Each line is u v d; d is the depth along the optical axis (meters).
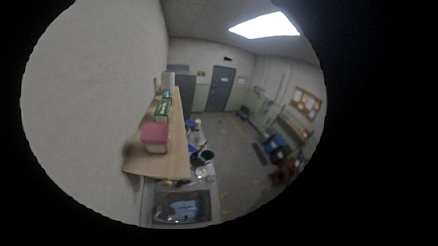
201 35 1.465
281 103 1.103
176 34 1.542
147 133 0.218
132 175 0.209
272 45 0.615
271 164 0.609
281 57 0.779
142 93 0.435
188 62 2.163
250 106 2.442
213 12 0.456
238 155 1.296
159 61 0.853
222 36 1.260
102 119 0.154
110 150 0.156
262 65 1.634
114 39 0.143
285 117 0.835
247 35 0.781
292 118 0.669
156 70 0.746
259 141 1.438
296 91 0.572
